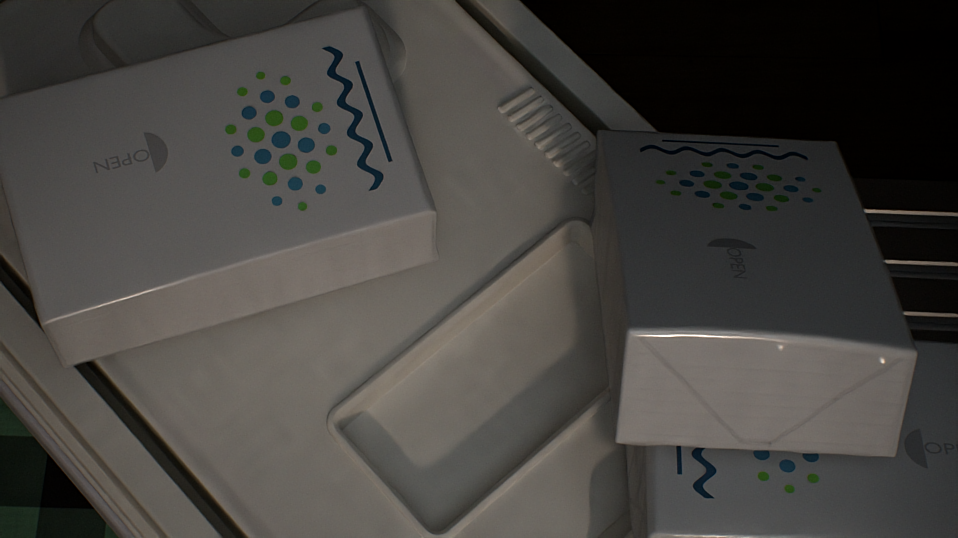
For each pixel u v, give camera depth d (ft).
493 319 1.508
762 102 6.125
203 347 1.459
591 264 1.534
